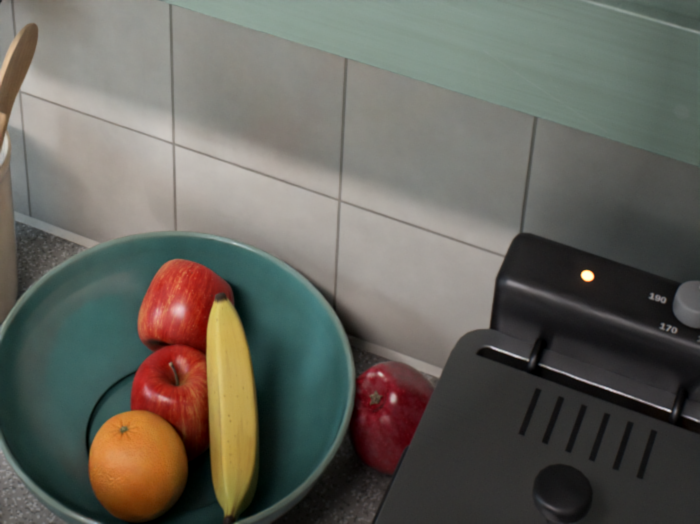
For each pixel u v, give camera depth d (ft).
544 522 3.591
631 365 3.864
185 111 4.727
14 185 5.222
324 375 4.566
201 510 4.400
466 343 3.981
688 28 2.571
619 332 3.834
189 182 4.861
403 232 4.579
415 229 4.554
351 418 4.410
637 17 2.600
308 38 2.923
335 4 2.858
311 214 4.703
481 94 2.812
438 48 2.805
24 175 5.177
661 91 2.646
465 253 4.514
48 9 4.772
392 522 3.605
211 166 4.788
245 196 4.786
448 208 4.463
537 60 2.726
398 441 4.381
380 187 4.536
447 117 4.312
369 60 2.885
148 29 4.635
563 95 2.737
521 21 2.702
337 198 4.628
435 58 2.818
